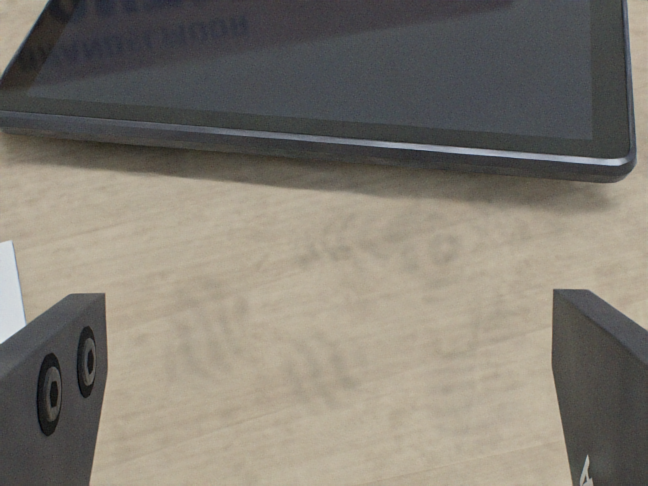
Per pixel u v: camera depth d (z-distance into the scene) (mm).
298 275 248
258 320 239
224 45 282
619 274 245
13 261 252
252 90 267
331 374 228
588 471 107
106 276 251
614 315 108
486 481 208
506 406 220
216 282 248
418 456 212
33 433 93
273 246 255
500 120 255
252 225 261
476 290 243
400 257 251
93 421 116
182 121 259
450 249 252
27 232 262
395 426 218
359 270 249
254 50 279
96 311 118
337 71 271
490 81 266
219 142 258
